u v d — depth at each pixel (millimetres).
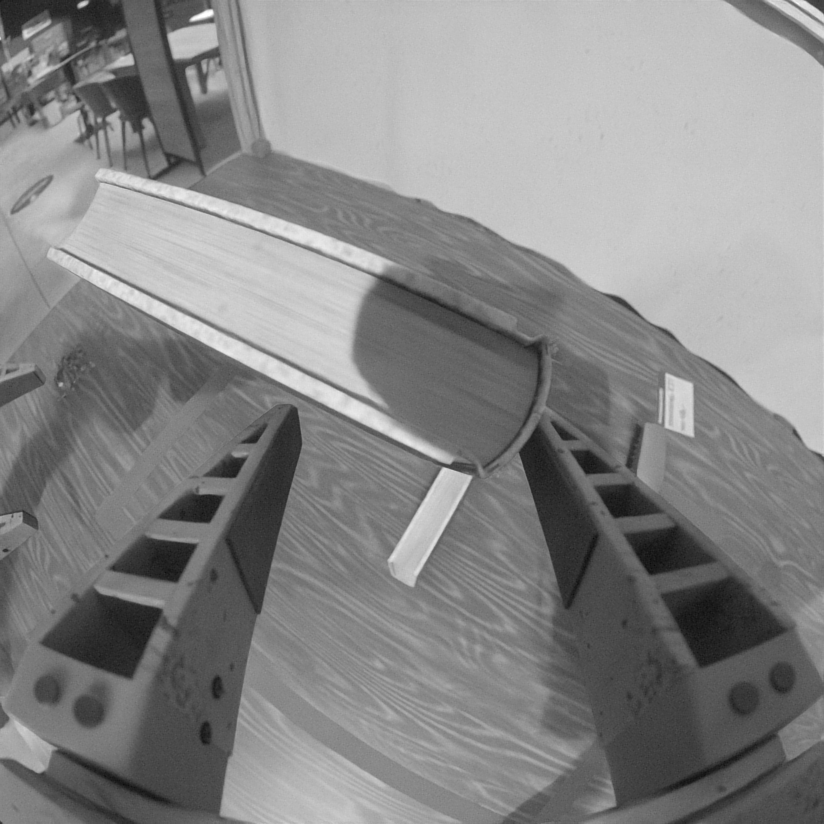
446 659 457
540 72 466
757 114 306
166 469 555
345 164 861
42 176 2483
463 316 82
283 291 82
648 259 621
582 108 480
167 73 1383
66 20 4457
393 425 77
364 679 443
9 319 1622
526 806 356
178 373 628
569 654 456
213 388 616
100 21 5555
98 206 86
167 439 575
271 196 839
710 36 262
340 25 546
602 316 696
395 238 768
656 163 470
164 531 56
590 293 720
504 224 753
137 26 1135
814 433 560
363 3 486
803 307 450
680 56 318
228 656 53
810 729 328
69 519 507
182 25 5240
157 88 1522
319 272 83
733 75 290
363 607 484
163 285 83
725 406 622
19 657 383
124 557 51
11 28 2911
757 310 520
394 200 825
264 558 72
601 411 611
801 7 111
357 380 81
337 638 465
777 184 360
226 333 82
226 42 628
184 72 1730
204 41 1718
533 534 529
